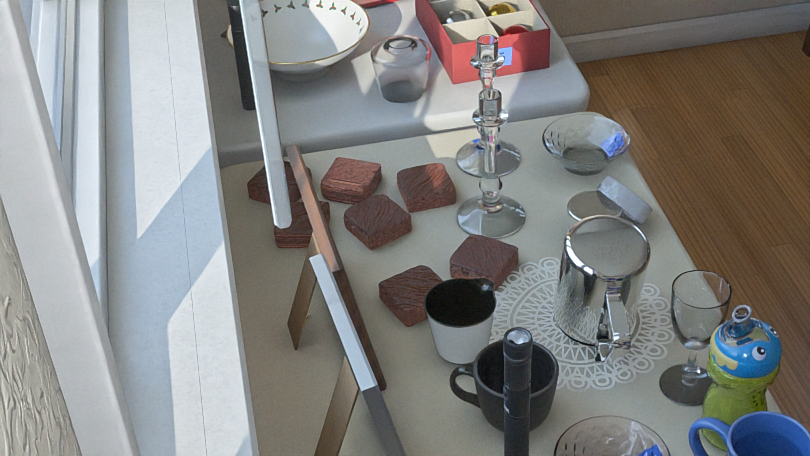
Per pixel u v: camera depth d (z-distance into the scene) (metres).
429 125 1.924
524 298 1.587
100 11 1.694
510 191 1.764
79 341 0.392
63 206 0.362
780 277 2.702
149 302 1.262
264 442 1.419
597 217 1.450
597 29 3.387
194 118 1.522
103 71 1.604
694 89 3.297
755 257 2.757
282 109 1.958
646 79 3.347
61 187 0.363
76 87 1.528
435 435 1.415
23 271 0.372
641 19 3.394
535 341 1.525
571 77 1.990
